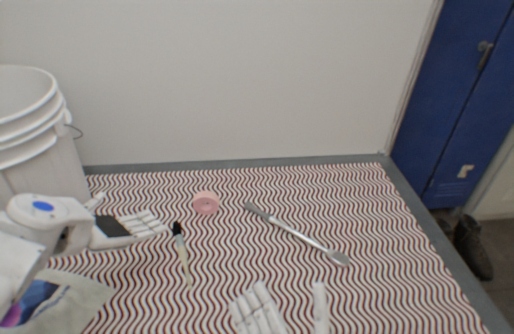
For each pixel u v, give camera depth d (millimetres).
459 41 1226
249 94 967
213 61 892
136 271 760
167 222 879
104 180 999
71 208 528
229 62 899
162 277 751
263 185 1011
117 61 860
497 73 1338
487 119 1484
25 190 676
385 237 870
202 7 805
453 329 685
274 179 1035
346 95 1008
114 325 662
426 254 832
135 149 1036
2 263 397
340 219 914
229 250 817
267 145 1089
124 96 923
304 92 984
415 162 1587
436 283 768
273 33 865
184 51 866
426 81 1313
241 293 728
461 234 1693
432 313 710
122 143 1016
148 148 1040
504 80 1365
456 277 784
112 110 944
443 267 804
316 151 1130
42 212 478
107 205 918
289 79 952
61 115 698
